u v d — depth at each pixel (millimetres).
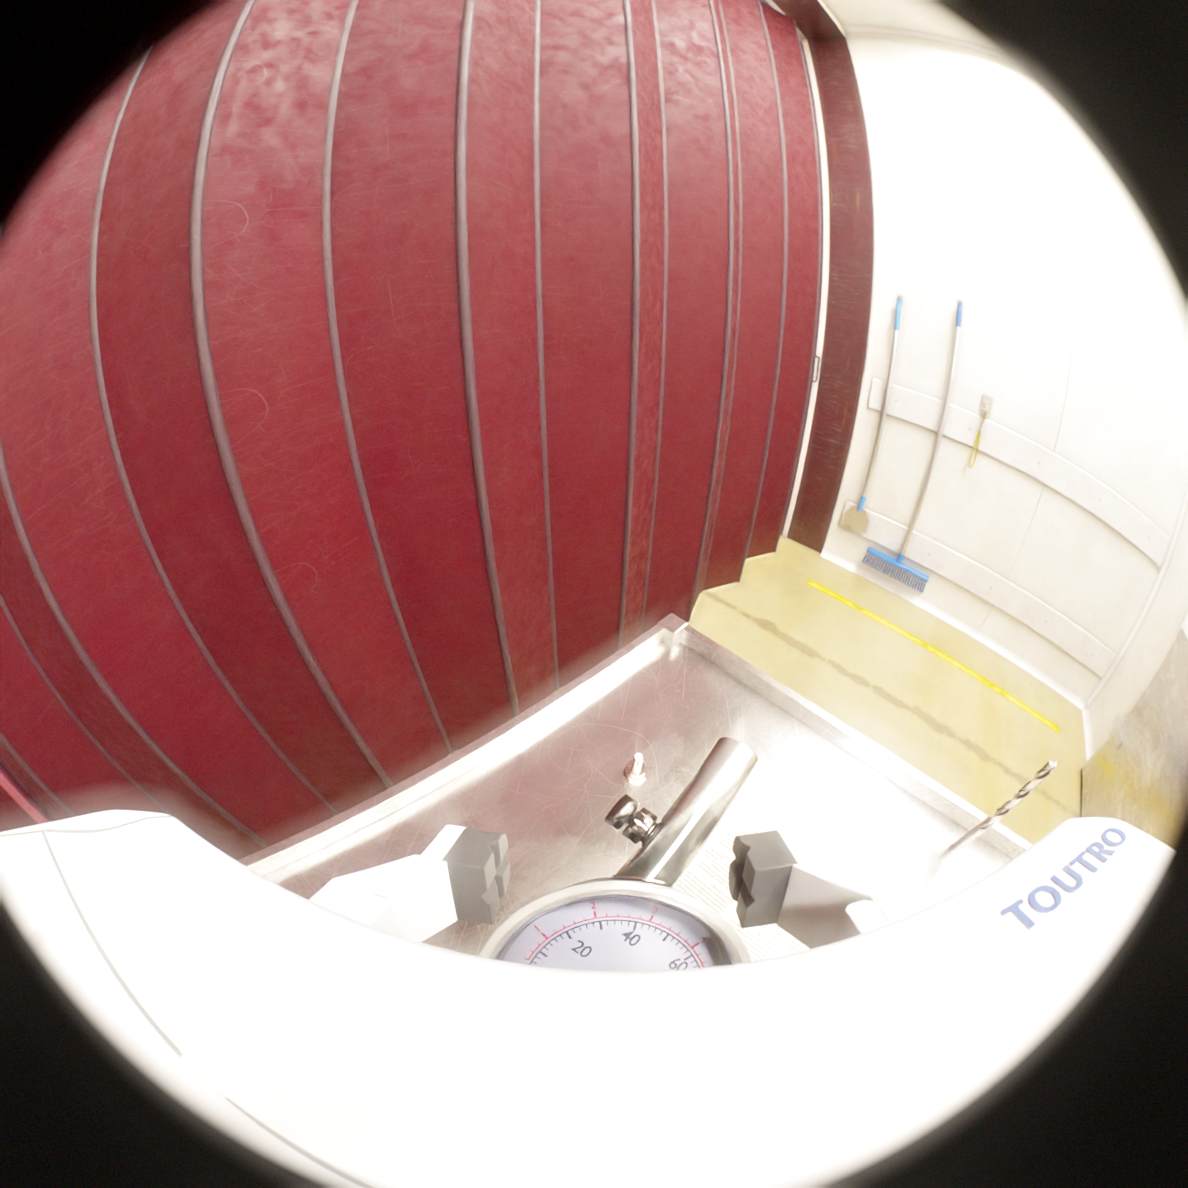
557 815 267
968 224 753
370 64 251
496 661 1038
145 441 365
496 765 303
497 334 691
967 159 512
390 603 843
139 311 264
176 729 506
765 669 1472
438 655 968
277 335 452
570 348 842
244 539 515
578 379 888
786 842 67
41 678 261
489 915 65
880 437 1625
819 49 574
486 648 1004
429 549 817
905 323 1300
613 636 1368
